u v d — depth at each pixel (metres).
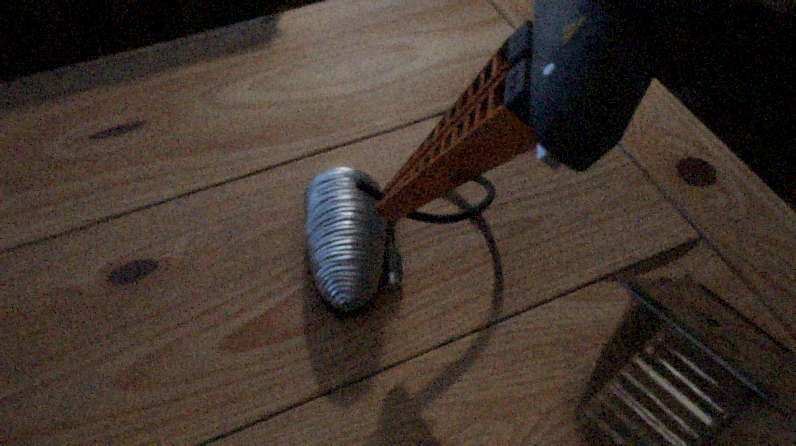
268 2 0.685
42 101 0.533
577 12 0.276
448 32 0.592
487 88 0.330
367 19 0.603
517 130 0.305
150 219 0.461
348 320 0.414
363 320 0.414
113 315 0.415
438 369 0.394
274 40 0.584
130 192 0.476
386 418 0.376
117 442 0.366
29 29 1.751
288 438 0.368
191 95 0.539
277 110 0.529
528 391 0.386
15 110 0.527
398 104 0.535
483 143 0.319
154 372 0.392
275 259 0.442
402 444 0.367
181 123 0.519
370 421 0.375
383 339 0.406
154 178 0.484
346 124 0.520
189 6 0.675
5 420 0.374
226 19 1.857
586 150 0.256
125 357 0.398
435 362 0.397
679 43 1.807
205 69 0.559
